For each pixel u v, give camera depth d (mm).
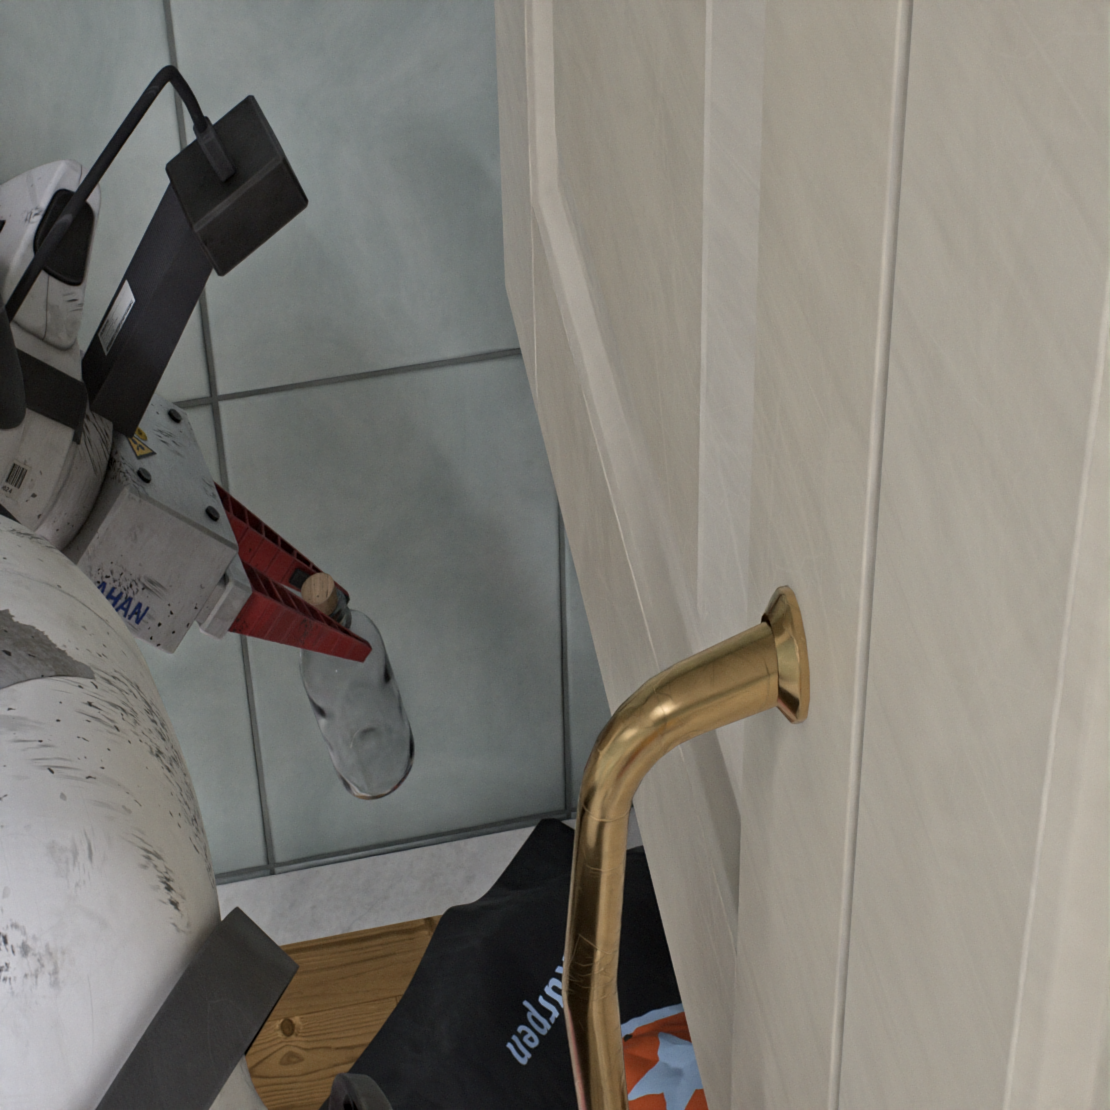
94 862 402
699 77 438
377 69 1138
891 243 319
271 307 1197
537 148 694
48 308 816
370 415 1245
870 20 314
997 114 266
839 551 363
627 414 610
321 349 1216
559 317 670
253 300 1192
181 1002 402
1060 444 256
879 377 331
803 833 412
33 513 810
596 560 647
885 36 308
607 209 566
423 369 1237
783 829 429
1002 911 297
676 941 575
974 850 307
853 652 361
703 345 464
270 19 1112
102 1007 396
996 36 263
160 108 1125
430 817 1409
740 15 411
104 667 460
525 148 706
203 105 1129
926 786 327
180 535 847
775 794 433
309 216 1173
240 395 1223
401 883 1393
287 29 1117
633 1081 1262
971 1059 319
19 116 1112
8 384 704
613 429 616
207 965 409
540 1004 1312
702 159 443
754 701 399
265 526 949
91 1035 394
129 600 852
